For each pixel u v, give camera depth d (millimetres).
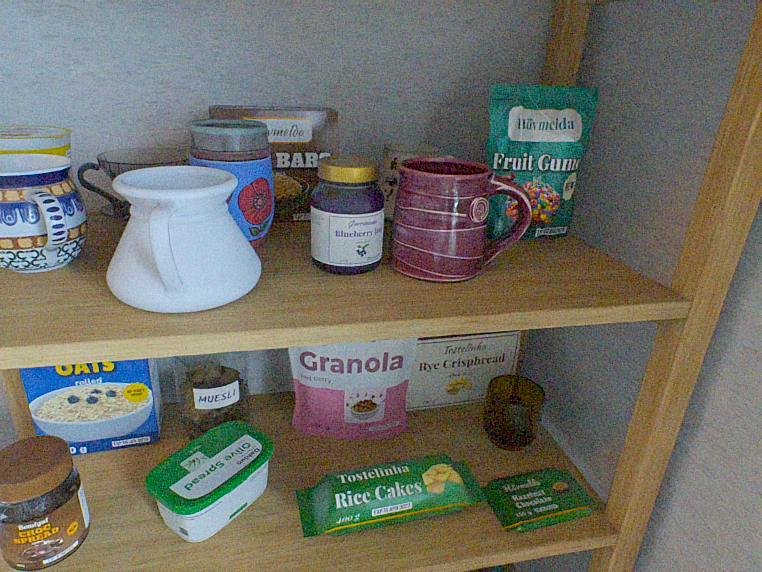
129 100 643
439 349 773
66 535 545
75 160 657
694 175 566
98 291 457
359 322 426
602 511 671
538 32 721
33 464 523
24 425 729
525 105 584
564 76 700
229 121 553
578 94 595
